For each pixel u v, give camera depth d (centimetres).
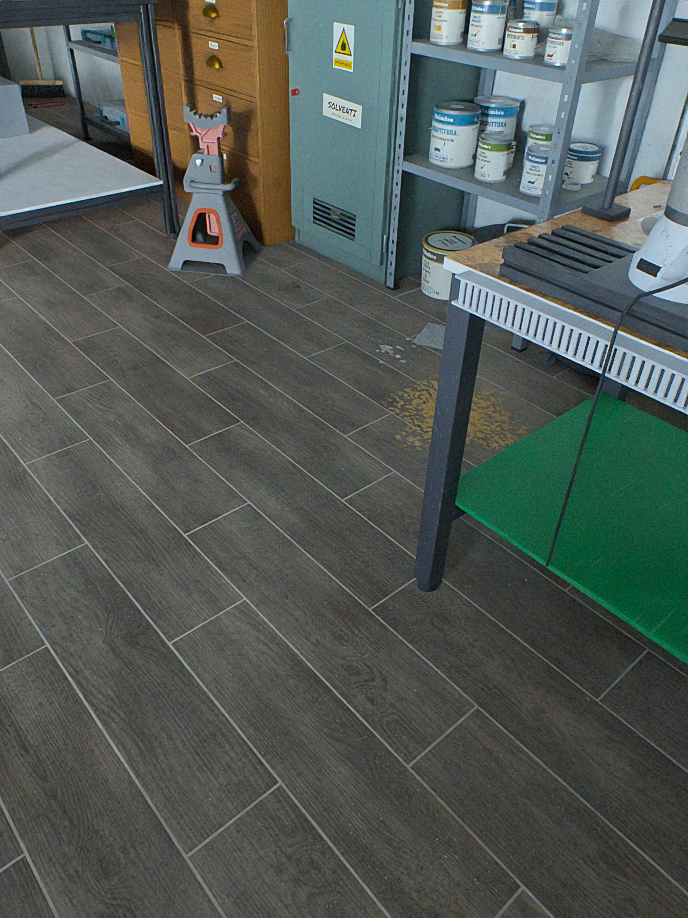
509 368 218.2
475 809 110.3
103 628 135.5
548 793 112.7
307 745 117.9
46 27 487.6
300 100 256.0
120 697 123.9
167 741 117.7
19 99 317.1
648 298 83.7
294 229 295.6
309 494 168.4
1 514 159.6
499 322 96.9
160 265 271.9
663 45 196.5
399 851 105.0
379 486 171.5
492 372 215.9
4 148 307.3
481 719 122.7
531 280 95.3
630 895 101.3
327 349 224.2
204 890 100.1
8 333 225.7
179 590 143.6
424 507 133.5
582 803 111.6
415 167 229.1
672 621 111.3
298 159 269.7
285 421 191.9
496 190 209.6
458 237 254.2
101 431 185.7
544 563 121.1
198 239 290.6
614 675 130.7
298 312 244.0
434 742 119.1
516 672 130.6
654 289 84.0
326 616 139.5
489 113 228.9
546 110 233.2
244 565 149.6
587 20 170.1
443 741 119.2
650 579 118.3
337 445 184.1
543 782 114.1
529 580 148.7
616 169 115.9
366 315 243.9
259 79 252.5
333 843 105.6
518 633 137.7
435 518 132.2
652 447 148.0
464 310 106.3
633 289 85.6
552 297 93.9
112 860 102.8
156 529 157.3
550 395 206.6
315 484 171.4
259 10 240.3
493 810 110.3
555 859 104.8
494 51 200.5
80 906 98.0
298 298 252.6
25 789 110.6
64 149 309.0
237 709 122.7
